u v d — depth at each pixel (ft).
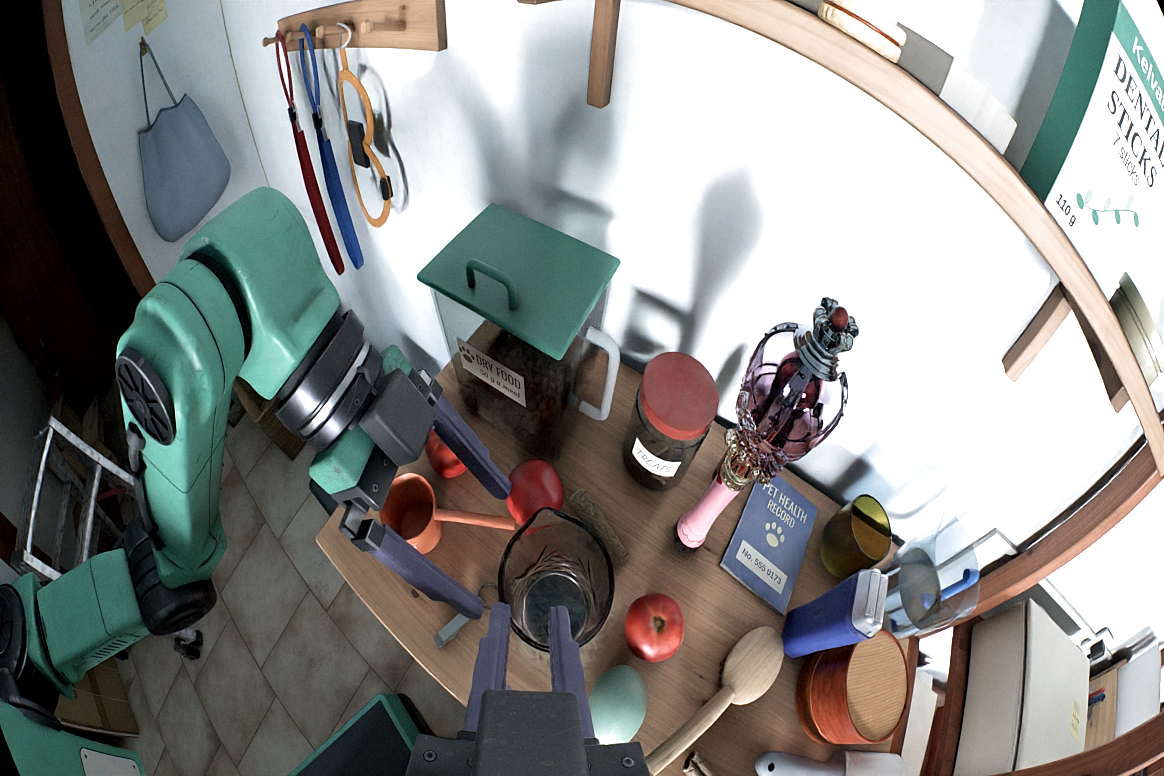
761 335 1.436
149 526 0.417
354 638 3.162
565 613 0.685
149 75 1.340
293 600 3.189
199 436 0.380
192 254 0.353
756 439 0.797
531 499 1.329
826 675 1.061
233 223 0.399
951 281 0.853
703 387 1.351
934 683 2.107
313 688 2.801
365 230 2.676
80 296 2.576
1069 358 0.608
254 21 1.716
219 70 2.124
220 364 0.372
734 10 0.448
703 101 1.030
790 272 1.213
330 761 1.982
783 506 1.579
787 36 0.431
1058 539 0.784
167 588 0.555
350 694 2.875
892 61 0.395
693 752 1.070
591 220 1.558
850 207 0.959
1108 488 0.527
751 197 1.139
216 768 1.936
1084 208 0.274
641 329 1.785
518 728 0.295
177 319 0.294
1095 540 0.568
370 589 1.247
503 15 1.136
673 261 1.467
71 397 2.456
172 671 2.242
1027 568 0.939
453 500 1.473
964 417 1.036
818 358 0.656
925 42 0.407
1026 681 0.763
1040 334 0.641
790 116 0.912
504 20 1.149
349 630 3.189
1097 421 0.562
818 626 1.073
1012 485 0.983
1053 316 0.581
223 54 2.071
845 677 0.957
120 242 1.717
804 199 1.038
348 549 1.304
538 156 1.488
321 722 2.653
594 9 0.944
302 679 2.812
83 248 2.936
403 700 2.705
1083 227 0.292
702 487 1.616
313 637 3.058
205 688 2.349
